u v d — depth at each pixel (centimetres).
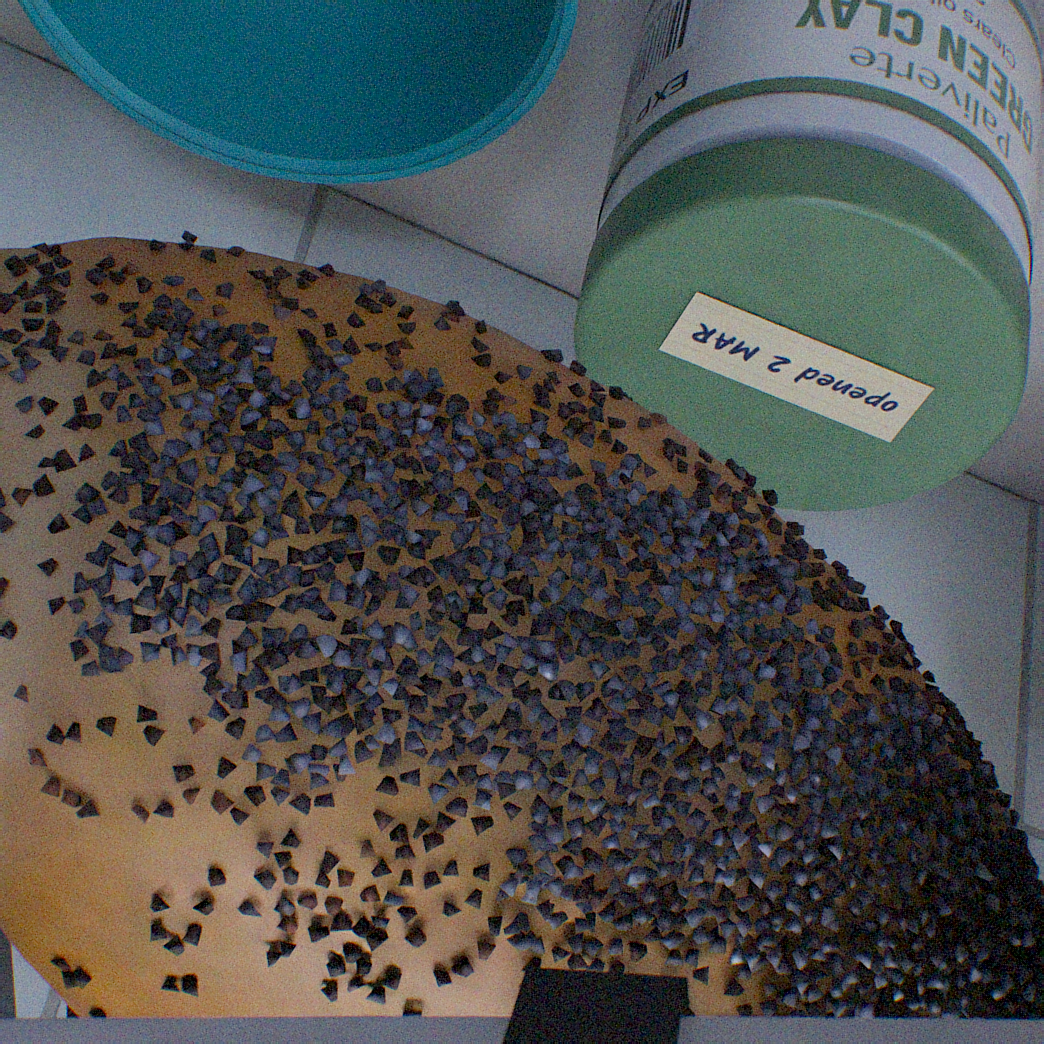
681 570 13.5
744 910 13.3
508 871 12.9
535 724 12.9
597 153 55.9
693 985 13.3
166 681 12.5
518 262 59.1
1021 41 48.9
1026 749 57.5
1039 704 58.5
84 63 48.4
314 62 50.6
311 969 13.0
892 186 43.6
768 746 13.5
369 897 12.8
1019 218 46.3
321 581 12.6
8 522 12.5
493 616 12.9
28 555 12.6
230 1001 13.2
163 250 14.2
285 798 12.6
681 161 45.0
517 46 47.6
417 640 12.7
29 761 12.7
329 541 12.7
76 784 12.7
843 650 14.4
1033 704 58.4
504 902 12.9
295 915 12.9
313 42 50.7
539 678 12.9
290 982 13.1
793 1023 9.1
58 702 12.6
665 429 14.9
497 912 12.9
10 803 12.9
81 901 13.0
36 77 56.2
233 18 50.6
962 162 45.0
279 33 50.7
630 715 13.0
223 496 12.5
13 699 12.6
